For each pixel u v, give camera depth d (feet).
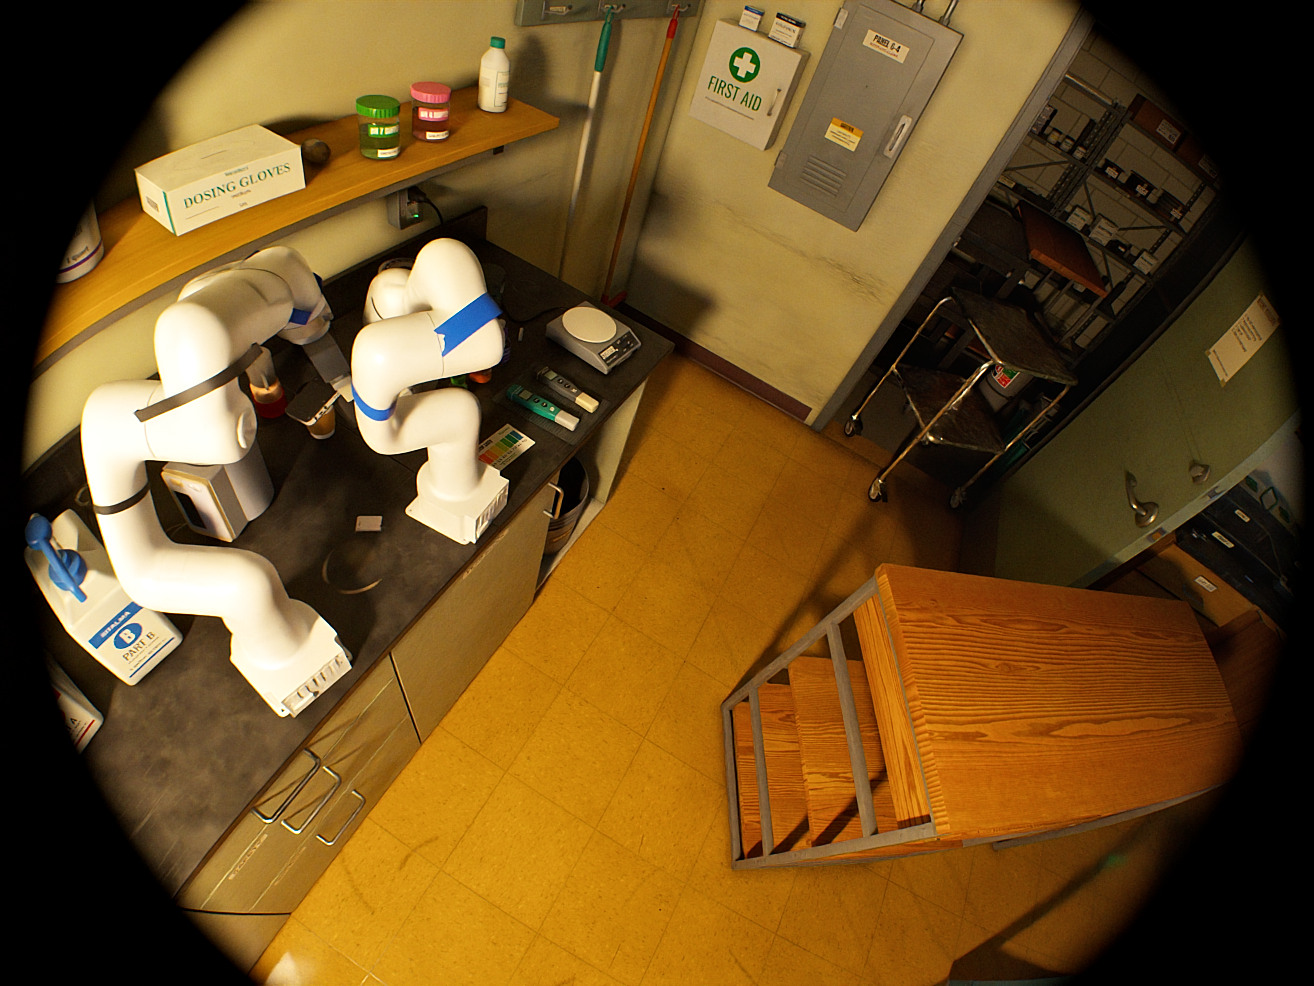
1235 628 7.754
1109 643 3.825
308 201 2.527
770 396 9.534
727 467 8.406
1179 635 4.124
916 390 8.438
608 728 5.653
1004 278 12.684
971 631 3.527
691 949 4.617
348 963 3.846
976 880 5.607
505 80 3.567
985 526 8.268
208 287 1.607
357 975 3.811
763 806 4.788
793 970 4.689
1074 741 3.213
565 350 4.503
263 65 2.495
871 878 5.383
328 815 3.400
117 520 1.644
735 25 5.964
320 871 3.843
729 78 6.343
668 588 6.849
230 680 2.434
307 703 2.441
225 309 1.553
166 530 2.744
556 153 5.482
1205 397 4.870
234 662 2.471
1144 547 4.952
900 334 11.195
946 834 2.799
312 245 3.531
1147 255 11.697
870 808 3.458
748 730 5.826
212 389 1.528
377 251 4.109
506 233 5.522
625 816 5.186
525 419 3.938
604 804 5.203
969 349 13.171
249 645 2.146
